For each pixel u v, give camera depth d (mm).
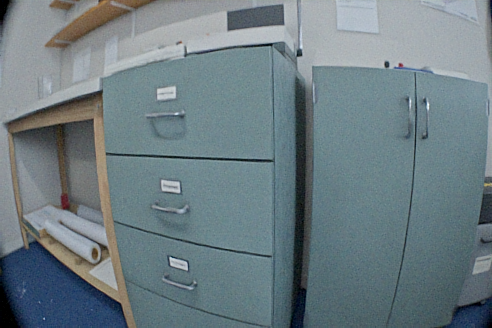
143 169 636
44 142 1641
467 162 613
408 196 702
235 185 558
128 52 1470
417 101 658
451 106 616
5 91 1150
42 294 938
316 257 823
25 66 1340
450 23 879
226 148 554
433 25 920
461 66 893
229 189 564
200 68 549
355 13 1047
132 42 1451
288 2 1140
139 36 1428
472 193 614
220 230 585
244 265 579
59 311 881
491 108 844
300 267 1181
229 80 532
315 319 853
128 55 1472
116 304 1079
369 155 731
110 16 1419
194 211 601
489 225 677
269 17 989
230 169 557
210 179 576
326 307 834
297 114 884
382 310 767
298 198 964
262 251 560
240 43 773
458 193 636
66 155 1853
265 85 511
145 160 630
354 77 716
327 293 826
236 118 538
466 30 846
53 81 1694
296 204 911
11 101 1230
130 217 678
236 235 574
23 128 1035
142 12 1402
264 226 550
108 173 688
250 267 574
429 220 683
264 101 516
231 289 600
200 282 627
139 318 747
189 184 595
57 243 1142
